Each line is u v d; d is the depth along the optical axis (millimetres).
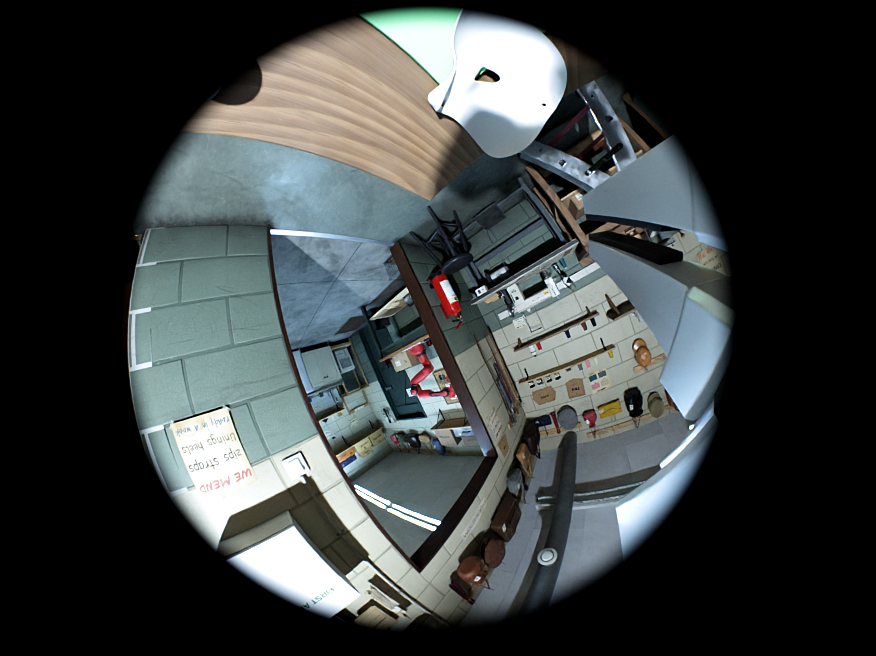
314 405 3356
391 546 557
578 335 1656
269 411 561
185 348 389
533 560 685
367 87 97
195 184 353
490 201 1606
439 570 581
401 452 3853
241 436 442
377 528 580
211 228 562
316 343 3448
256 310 667
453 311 1594
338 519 511
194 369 397
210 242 552
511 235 1926
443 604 423
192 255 473
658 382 1103
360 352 4068
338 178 816
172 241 391
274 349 673
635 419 1248
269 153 489
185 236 447
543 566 519
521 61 76
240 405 488
